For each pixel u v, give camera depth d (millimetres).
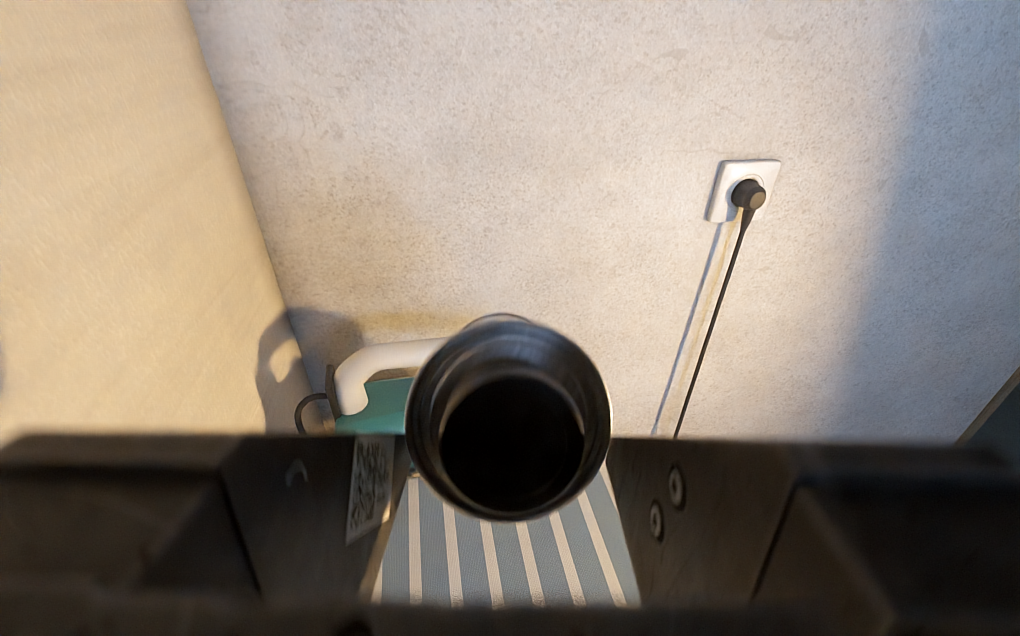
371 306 634
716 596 66
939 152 646
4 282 223
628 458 116
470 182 560
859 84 571
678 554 81
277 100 477
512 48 486
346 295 618
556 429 111
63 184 264
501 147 542
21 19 245
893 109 597
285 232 557
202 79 439
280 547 61
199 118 427
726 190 613
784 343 816
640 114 547
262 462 56
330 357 671
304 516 68
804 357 847
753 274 715
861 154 627
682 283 702
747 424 935
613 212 614
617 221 623
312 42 454
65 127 269
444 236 594
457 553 437
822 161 623
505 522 133
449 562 430
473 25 469
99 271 285
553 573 423
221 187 459
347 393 491
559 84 514
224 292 446
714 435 938
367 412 509
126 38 331
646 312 723
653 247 656
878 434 1040
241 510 52
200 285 403
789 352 832
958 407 1032
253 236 528
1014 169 684
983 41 566
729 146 589
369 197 550
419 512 471
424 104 502
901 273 767
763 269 713
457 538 449
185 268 382
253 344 502
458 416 110
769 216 659
